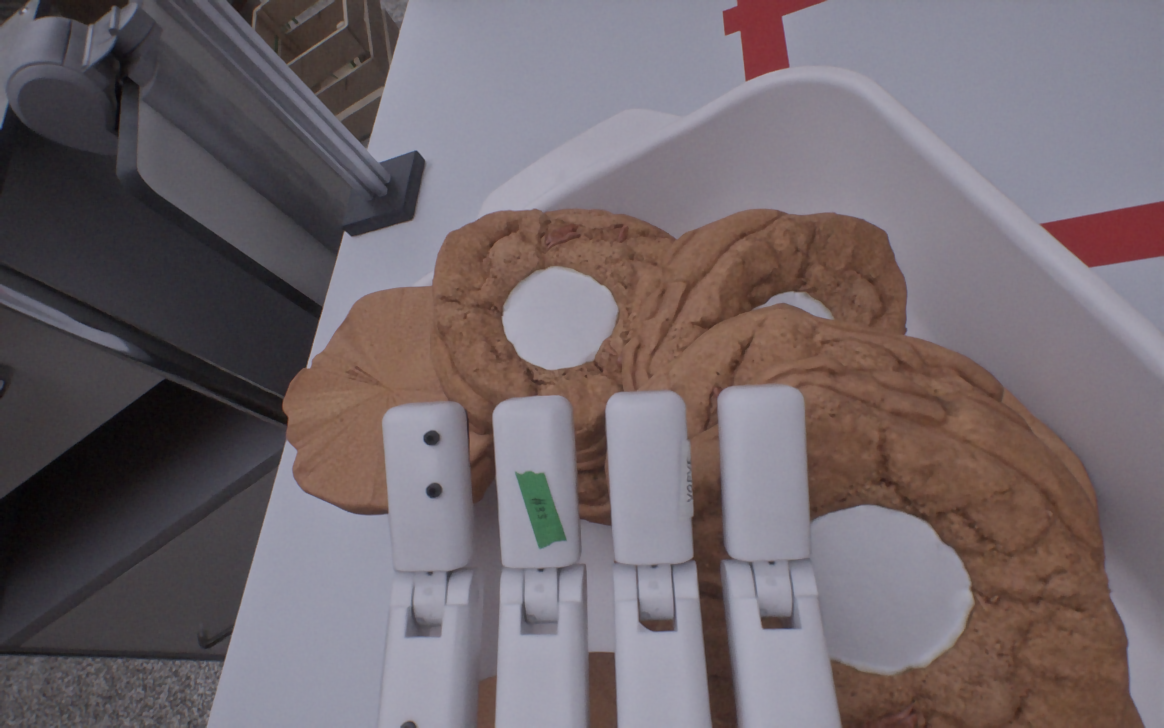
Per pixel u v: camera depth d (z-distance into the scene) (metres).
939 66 0.311
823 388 0.127
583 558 0.265
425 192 0.445
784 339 0.145
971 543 0.121
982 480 0.115
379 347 0.247
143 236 0.512
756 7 0.386
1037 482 0.119
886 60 0.327
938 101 0.303
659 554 0.101
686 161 0.267
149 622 0.691
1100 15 0.287
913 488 0.119
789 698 0.093
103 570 0.592
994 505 0.116
